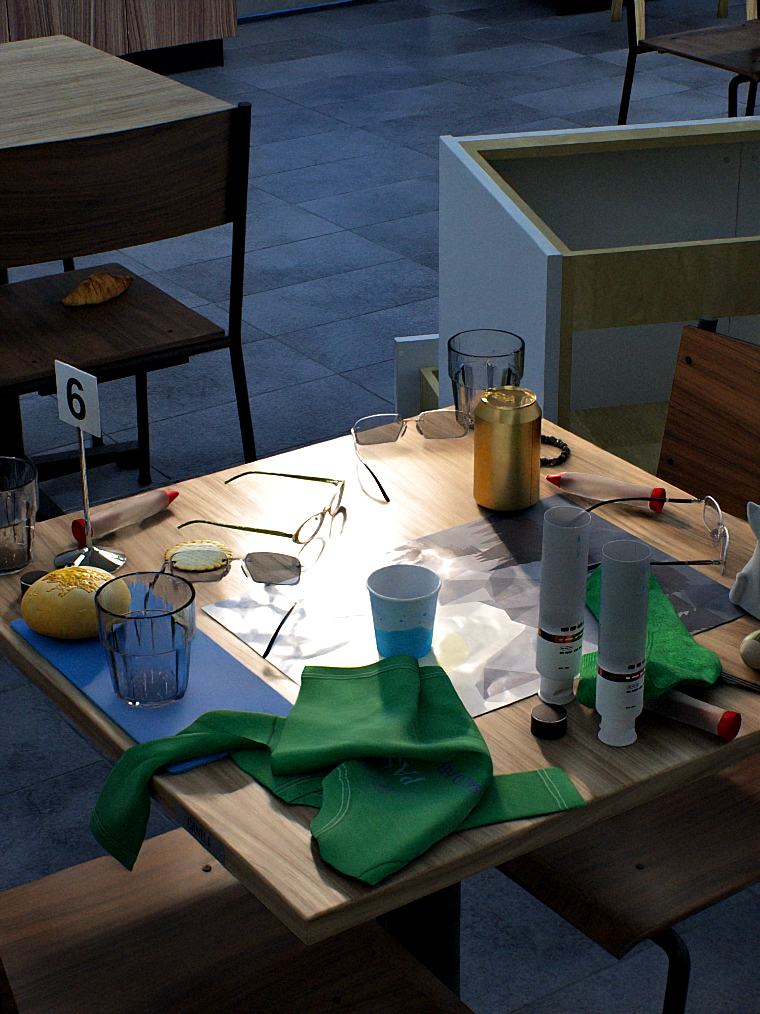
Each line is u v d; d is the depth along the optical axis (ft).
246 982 6.217
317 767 5.385
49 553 6.591
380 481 7.051
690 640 5.985
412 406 11.755
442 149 9.783
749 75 16.004
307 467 7.159
